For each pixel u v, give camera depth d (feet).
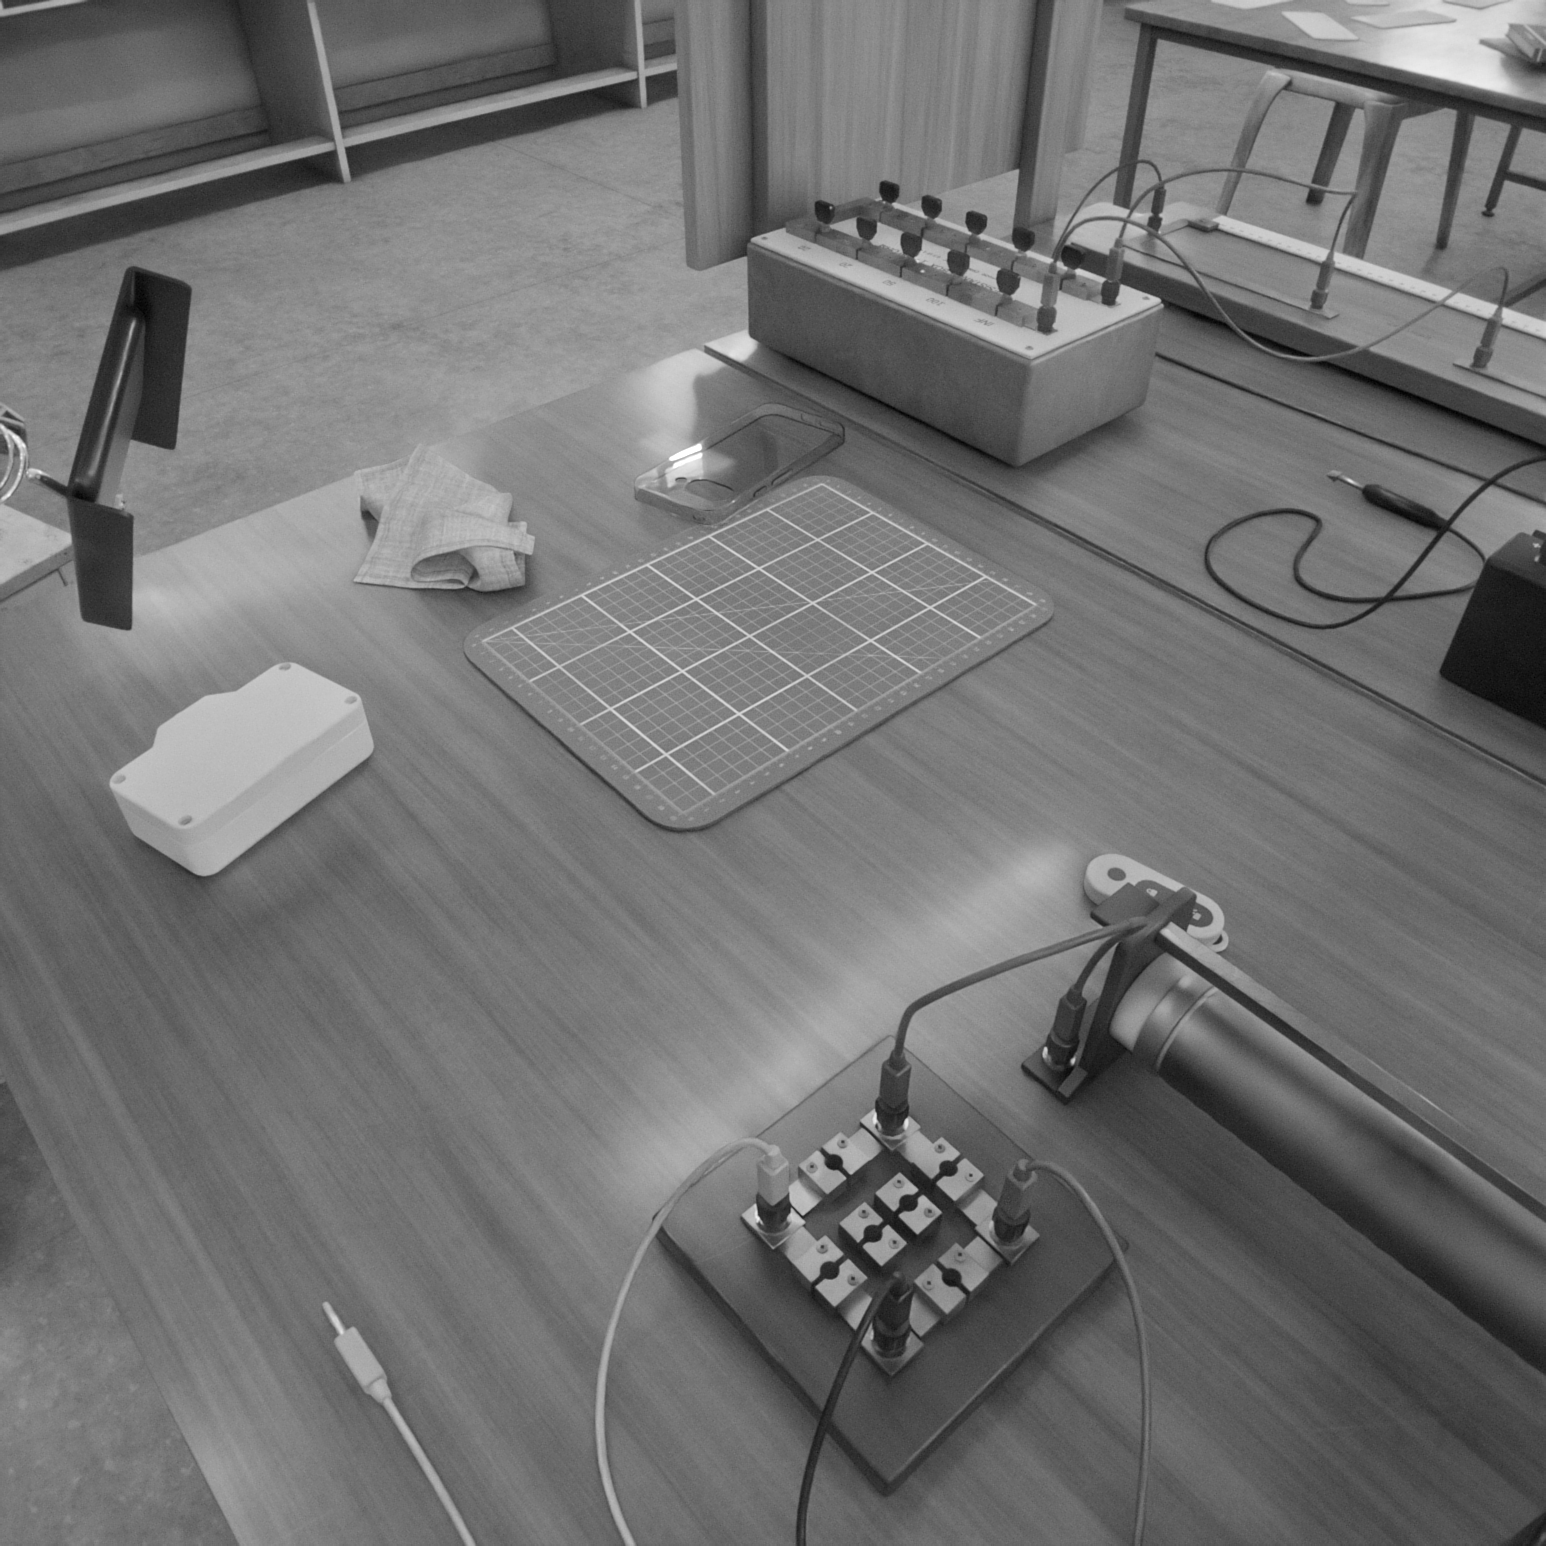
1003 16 3.642
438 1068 1.745
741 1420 1.399
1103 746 2.226
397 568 2.633
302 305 10.194
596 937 1.916
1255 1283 1.509
